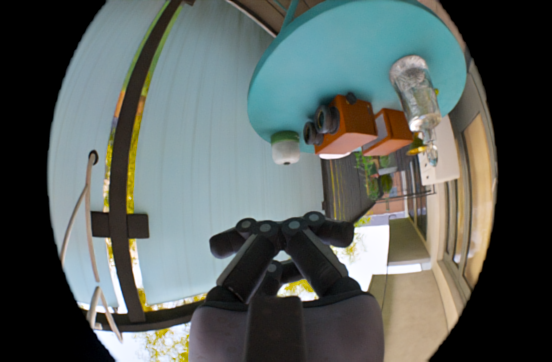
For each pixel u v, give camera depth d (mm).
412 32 91
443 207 1806
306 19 123
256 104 269
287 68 190
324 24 121
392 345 882
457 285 712
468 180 867
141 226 226
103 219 165
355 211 1452
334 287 59
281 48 157
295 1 258
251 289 70
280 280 111
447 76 120
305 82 218
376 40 126
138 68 225
